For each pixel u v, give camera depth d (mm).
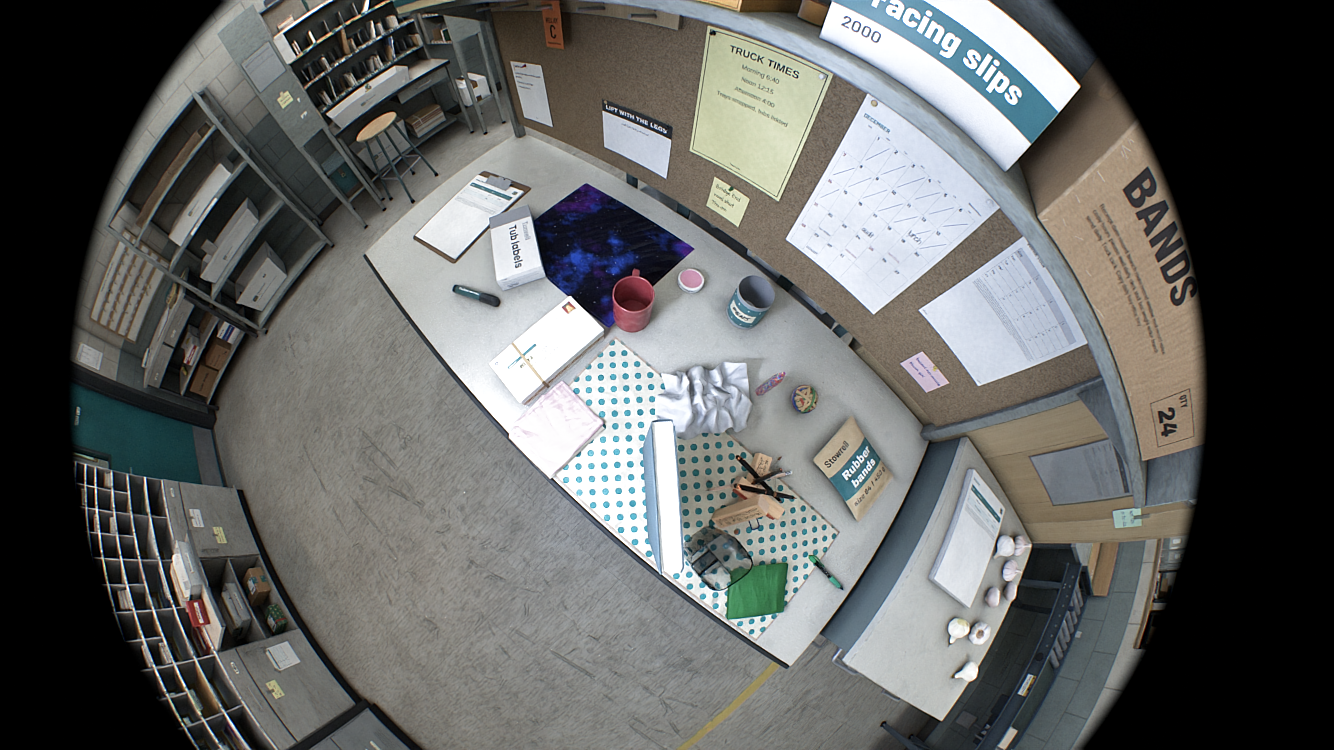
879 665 423
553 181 833
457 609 1256
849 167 379
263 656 617
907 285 453
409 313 716
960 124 127
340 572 1240
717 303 734
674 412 628
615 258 758
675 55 392
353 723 747
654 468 382
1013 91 65
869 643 440
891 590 488
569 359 649
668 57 403
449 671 1151
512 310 719
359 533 1315
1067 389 246
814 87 307
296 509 1306
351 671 1059
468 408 1515
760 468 603
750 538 604
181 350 1005
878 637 442
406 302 725
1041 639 512
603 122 648
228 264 1050
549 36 430
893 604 460
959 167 239
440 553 1326
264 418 1439
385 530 1333
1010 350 335
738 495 583
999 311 319
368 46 1043
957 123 128
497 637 1231
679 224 793
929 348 500
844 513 617
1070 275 101
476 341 698
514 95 722
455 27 1121
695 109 480
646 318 666
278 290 1594
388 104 1618
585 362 690
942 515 506
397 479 1408
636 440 650
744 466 598
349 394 1512
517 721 1094
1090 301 94
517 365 638
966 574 449
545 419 648
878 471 605
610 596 1313
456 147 2068
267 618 896
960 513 488
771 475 597
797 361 703
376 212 1887
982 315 354
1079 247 84
